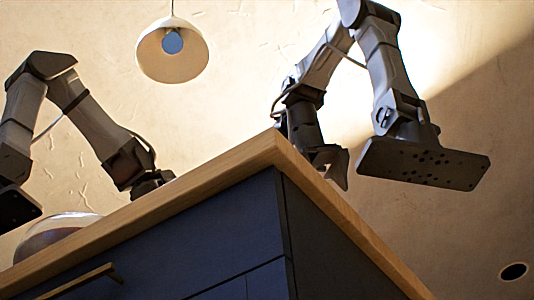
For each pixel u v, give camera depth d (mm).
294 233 943
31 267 1175
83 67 2748
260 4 2561
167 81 2209
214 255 967
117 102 2871
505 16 2578
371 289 1091
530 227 3464
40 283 1180
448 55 2714
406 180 1082
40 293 1165
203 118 2934
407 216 3374
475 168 1067
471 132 2999
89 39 2658
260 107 2897
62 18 2591
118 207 3298
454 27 2621
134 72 2769
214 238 986
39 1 2537
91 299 1075
